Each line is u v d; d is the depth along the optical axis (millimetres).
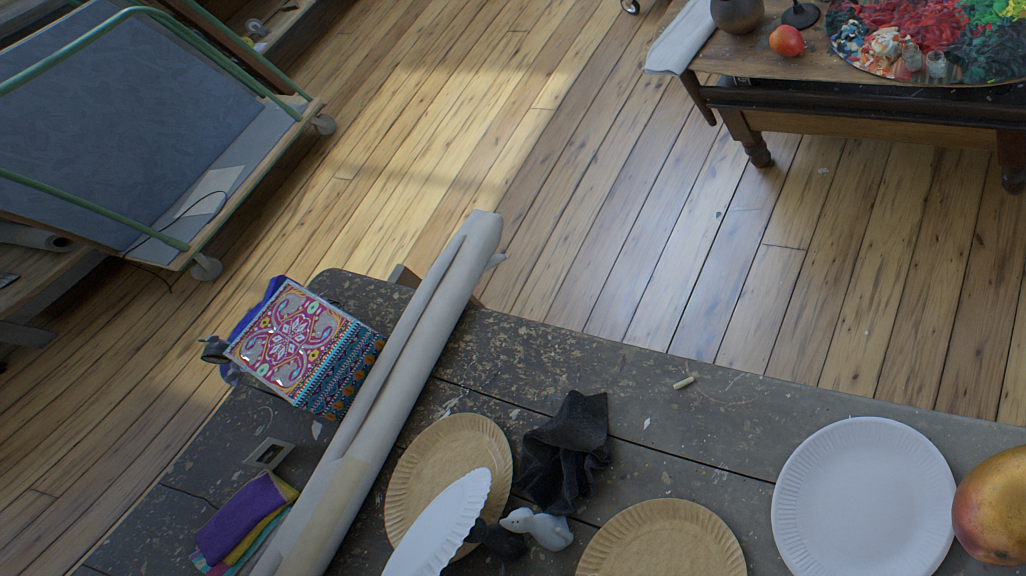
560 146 2429
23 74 1939
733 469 867
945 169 2022
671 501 843
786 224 2025
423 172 2530
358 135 2783
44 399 2256
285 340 1036
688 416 921
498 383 1010
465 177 2454
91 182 2310
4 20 2252
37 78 2205
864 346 1759
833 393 901
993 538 667
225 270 2471
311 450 1006
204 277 2409
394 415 974
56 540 1902
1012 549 667
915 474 817
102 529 1890
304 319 1054
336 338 1014
